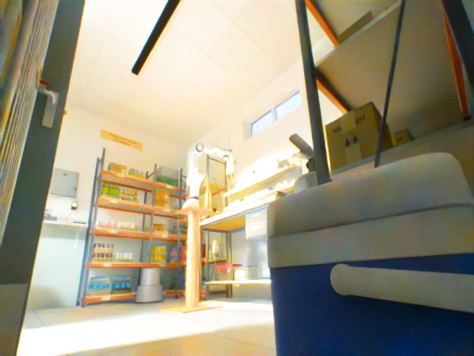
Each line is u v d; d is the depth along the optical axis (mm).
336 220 288
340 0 1131
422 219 229
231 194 3958
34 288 3286
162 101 4125
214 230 3659
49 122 1249
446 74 1000
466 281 193
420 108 1204
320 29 3036
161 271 4592
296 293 310
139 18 2810
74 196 3787
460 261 209
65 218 3470
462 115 1233
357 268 253
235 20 2890
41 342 1330
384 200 256
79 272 3681
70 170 3887
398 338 229
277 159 3308
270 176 3317
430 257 221
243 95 4077
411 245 232
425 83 1043
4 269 1024
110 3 2646
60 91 1321
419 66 954
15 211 1088
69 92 3837
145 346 1144
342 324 265
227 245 3926
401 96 1115
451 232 214
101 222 4044
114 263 3640
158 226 4460
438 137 605
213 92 3980
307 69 913
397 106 1182
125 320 1963
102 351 1092
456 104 1188
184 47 3186
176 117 4546
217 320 1756
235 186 4048
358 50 873
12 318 1009
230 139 4399
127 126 4736
